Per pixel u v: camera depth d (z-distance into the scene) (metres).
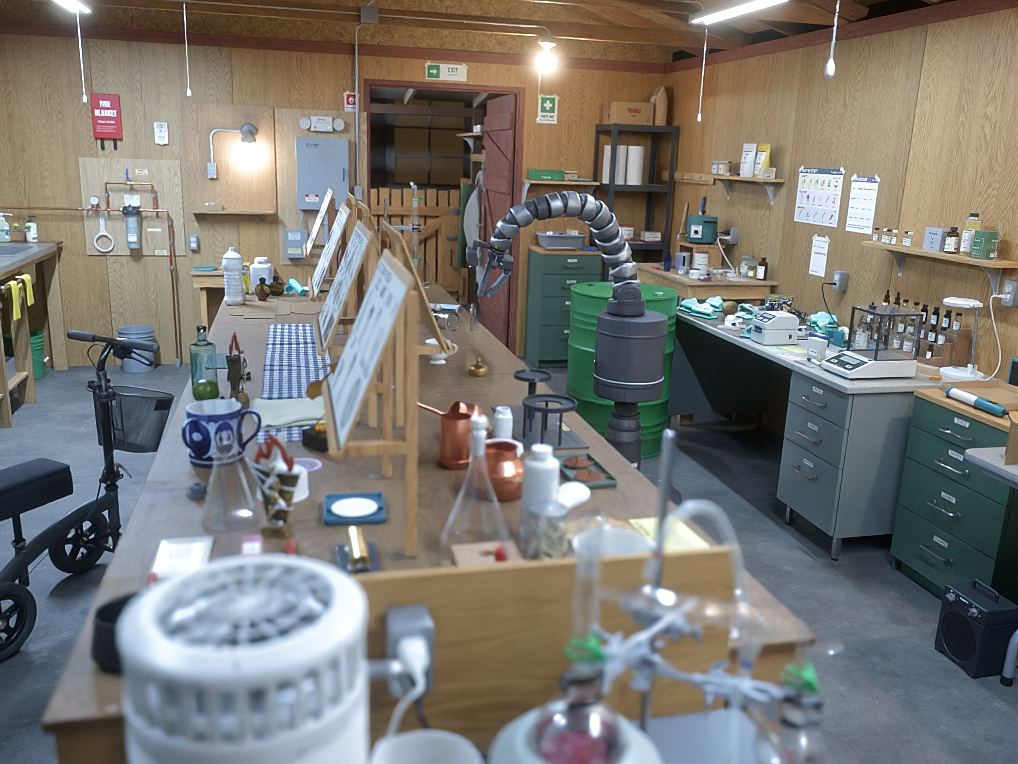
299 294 4.255
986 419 3.025
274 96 6.125
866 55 4.380
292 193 6.309
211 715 0.755
